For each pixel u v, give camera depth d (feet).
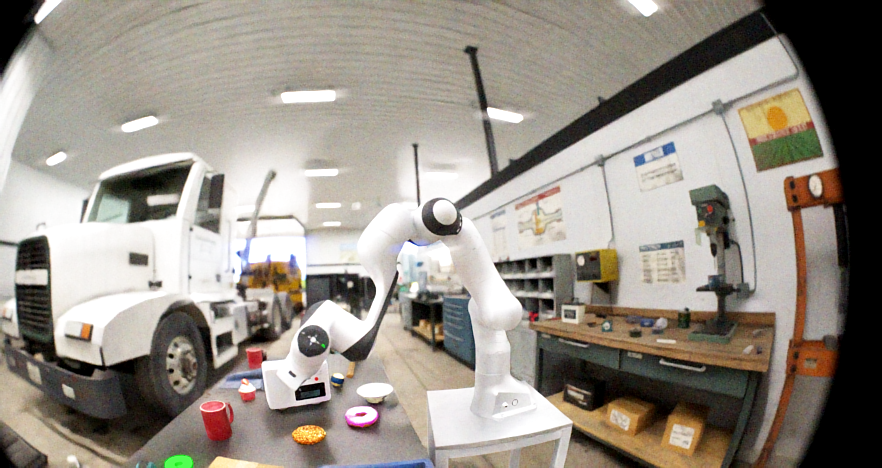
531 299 9.025
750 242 2.199
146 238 6.502
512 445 1.972
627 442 3.402
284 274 39.946
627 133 5.130
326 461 1.761
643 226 5.126
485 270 2.481
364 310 38.474
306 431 2.118
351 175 35.442
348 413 2.458
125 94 10.010
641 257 5.233
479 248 2.507
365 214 58.247
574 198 7.587
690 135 3.283
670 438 2.648
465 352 11.889
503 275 10.438
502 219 12.042
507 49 13.068
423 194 45.700
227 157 25.026
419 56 14.345
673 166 3.964
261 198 27.673
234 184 33.165
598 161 6.240
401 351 15.652
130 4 3.903
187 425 1.860
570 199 7.773
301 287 30.845
